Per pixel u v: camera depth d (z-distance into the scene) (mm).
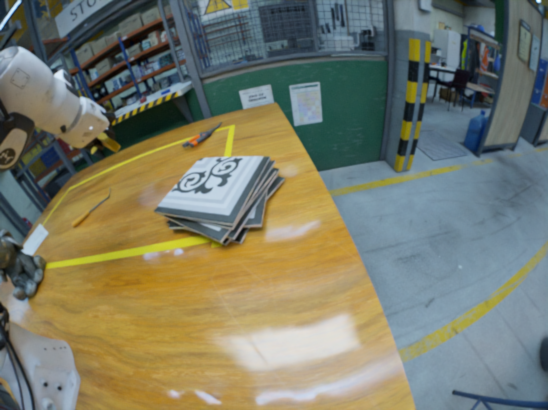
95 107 272
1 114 73
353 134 1460
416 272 889
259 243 342
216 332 238
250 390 176
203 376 192
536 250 624
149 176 620
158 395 167
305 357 200
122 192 584
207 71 1129
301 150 550
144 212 470
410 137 1270
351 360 185
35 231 563
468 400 329
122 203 530
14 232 1474
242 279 296
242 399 168
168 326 248
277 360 202
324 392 163
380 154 1607
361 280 261
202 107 1182
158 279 314
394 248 1029
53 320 240
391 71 1101
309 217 366
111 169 796
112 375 179
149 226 425
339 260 292
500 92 949
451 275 806
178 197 389
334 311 237
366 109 1320
